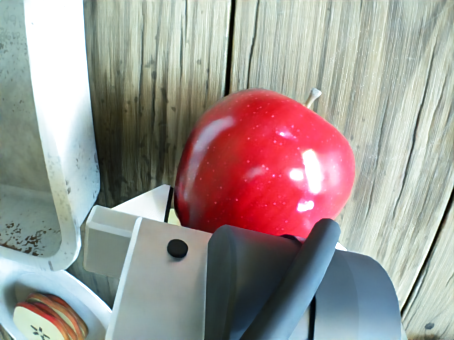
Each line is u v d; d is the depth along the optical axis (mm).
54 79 153
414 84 158
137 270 86
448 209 182
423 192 180
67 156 172
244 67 174
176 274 89
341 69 164
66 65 163
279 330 56
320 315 68
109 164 218
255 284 69
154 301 80
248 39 168
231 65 176
